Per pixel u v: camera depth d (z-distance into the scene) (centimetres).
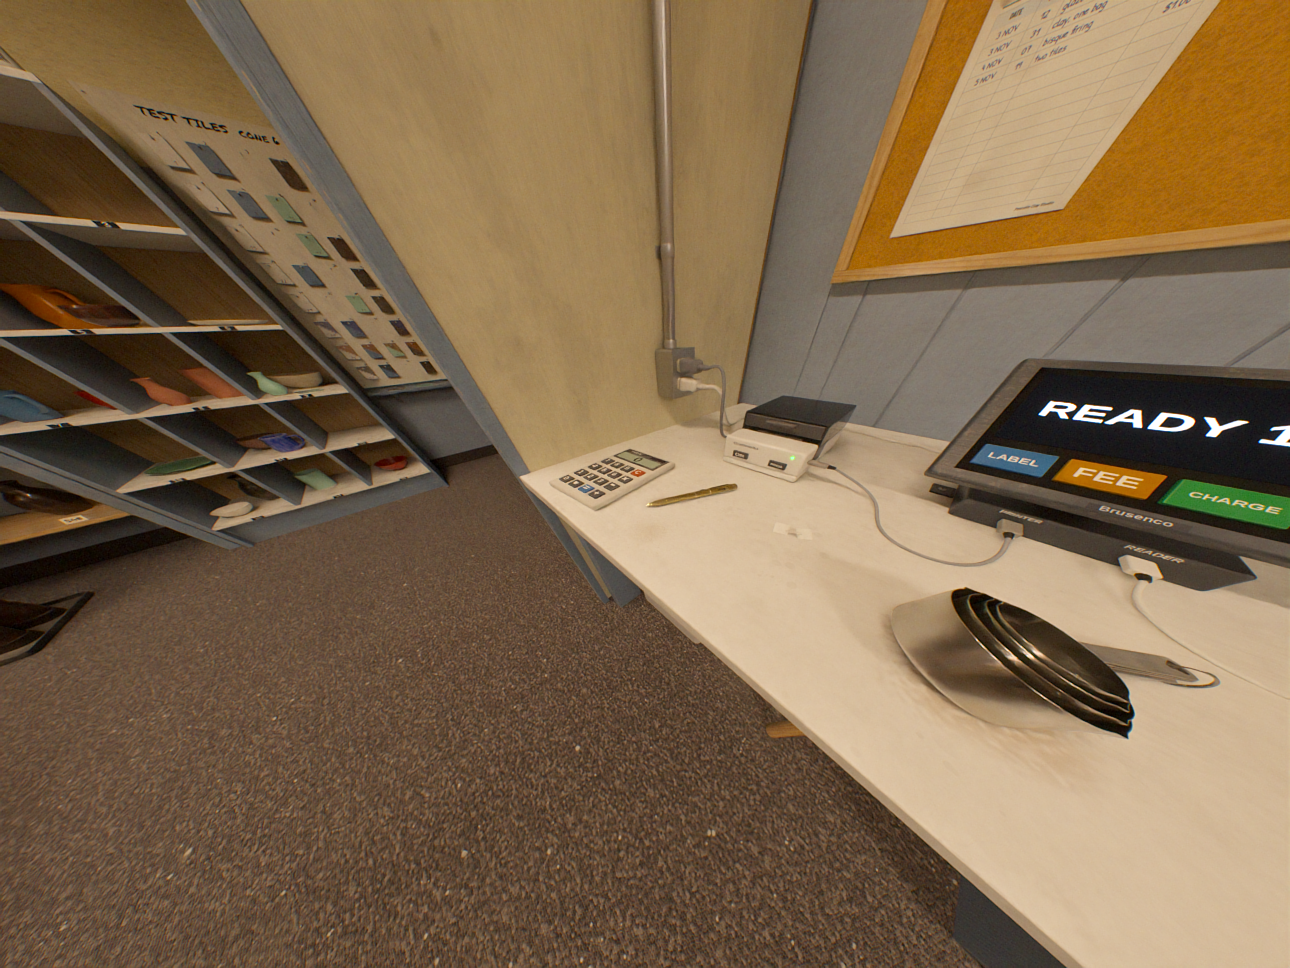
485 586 97.5
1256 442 20.0
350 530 126.5
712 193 37.5
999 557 25.2
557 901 44.1
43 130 70.6
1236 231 25.0
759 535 29.4
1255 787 13.3
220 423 113.2
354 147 19.1
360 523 130.9
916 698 16.7
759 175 40.6
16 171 71.1
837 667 18.2
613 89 25.8
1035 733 15.2
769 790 53.8
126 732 64.2
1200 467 20.8
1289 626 19.8
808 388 61.3
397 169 20.7
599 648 78.0
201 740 62.6
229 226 92.1
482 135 22.4
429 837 49.9
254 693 70.5
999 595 22.5
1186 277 28.4
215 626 86.8
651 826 50.4
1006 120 29.2
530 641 80.2
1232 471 20.1
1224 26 21.6
